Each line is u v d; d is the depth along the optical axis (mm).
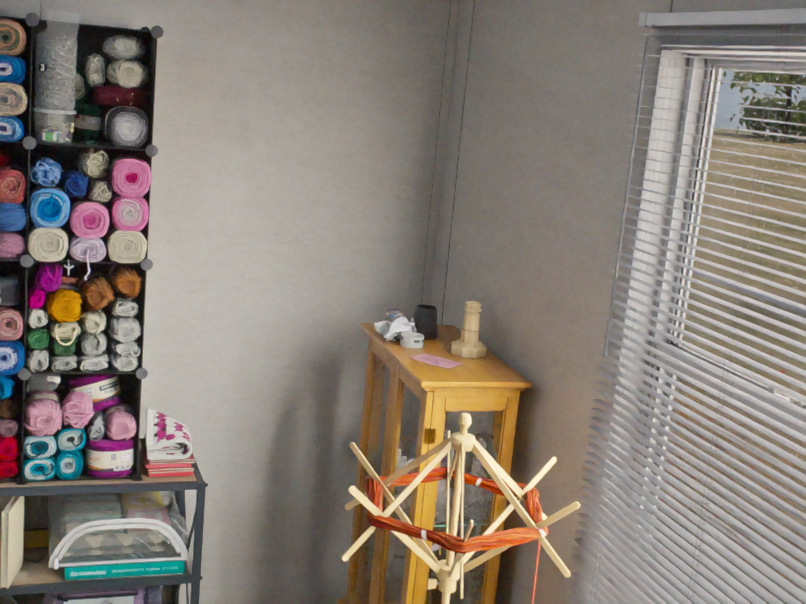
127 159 2875
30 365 2909
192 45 3236
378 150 3490
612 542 2445
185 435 3156
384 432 3117
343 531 3752
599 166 2608
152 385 3426
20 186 2824
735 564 2021
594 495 2536
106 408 3137
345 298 3566
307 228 3472
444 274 3529
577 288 2698
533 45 2958
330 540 3744
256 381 3532
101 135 2990
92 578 3086
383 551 3106
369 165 3491
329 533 3737
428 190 3574
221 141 3326
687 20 2198
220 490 3576
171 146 3282
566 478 2733
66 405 2979
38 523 3408
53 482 3012
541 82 2908
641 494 2330
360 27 3383
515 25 3068
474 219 3317
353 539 3406
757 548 1992
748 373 2009
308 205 3457
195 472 3179
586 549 2554
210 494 3568
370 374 3286
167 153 3282
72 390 3081
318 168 3440
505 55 3128
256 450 3585
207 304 3424
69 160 3123
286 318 3517
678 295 2243
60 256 2882
